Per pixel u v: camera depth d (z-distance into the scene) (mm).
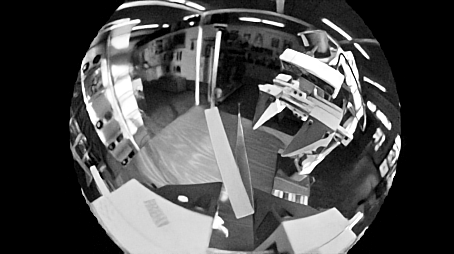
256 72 5542
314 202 977
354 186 986
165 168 424
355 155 1860
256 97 3486
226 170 79
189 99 2721
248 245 217
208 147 583
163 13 1701
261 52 5252
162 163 439
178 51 2377
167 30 2059
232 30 4967
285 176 437
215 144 90
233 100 3006
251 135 716
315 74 84
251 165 533
